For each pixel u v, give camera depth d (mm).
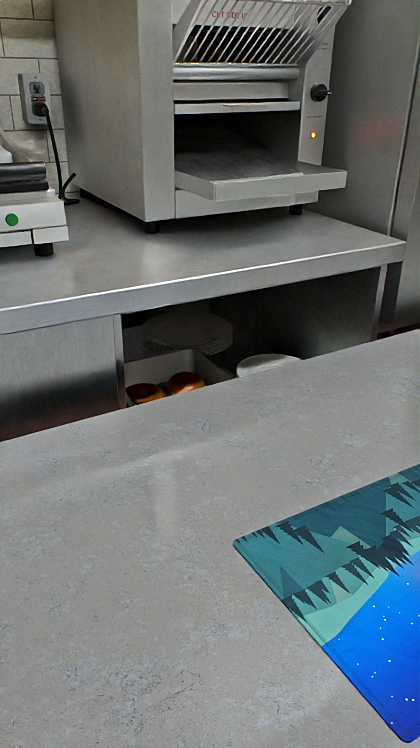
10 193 1016
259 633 582
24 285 926
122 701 520
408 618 597
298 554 670
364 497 759
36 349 911
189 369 1525
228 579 640
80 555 669
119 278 963
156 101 1084
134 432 888
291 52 1231
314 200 1346
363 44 1214
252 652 563
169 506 743
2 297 879
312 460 832
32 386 932
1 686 531
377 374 1064
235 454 842
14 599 614
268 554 670
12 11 1344
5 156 989
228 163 1263
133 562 660
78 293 899
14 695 524
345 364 1097
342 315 1367
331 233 1231
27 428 958
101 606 607
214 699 522
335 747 488
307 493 769
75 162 1445
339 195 1362
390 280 1288
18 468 808
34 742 489
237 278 1017
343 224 1299
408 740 492
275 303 1589
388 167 1223
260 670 547
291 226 1278
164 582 636
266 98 1324
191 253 1092
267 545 682
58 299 877
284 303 1553
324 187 1152
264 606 610
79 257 1060
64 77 1382
